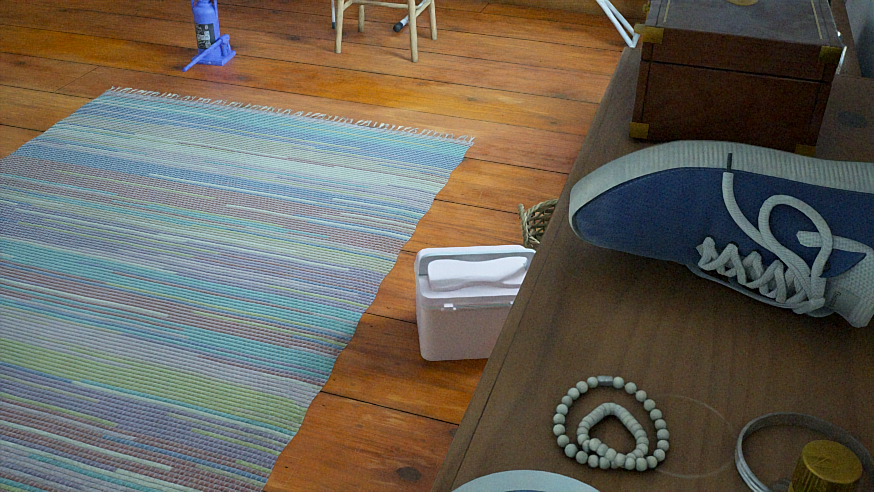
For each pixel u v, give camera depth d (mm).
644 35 714
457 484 435
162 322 1994
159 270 2171
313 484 1601
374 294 2101
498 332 1866
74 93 3121
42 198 2471
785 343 531
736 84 714
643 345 529
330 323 1997
